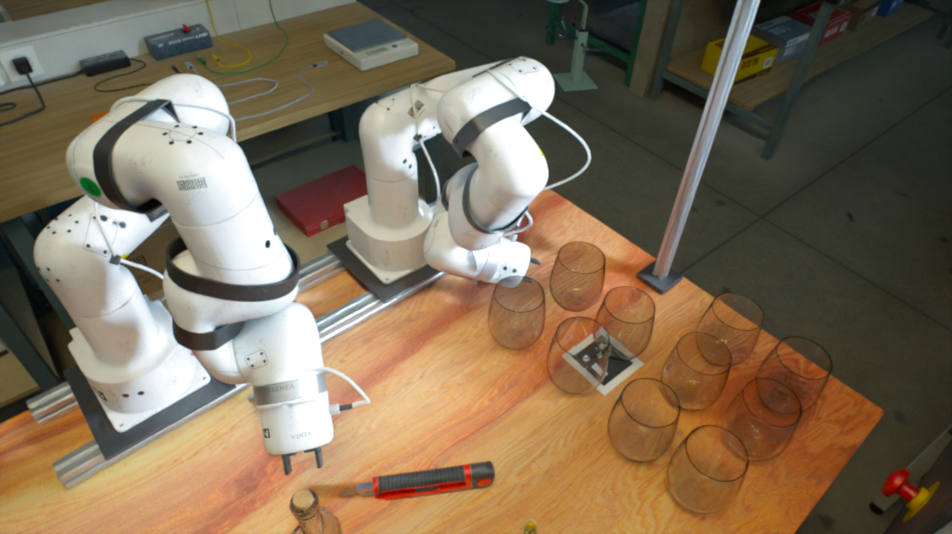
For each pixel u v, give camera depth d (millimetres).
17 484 779
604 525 779
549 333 1005
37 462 802
